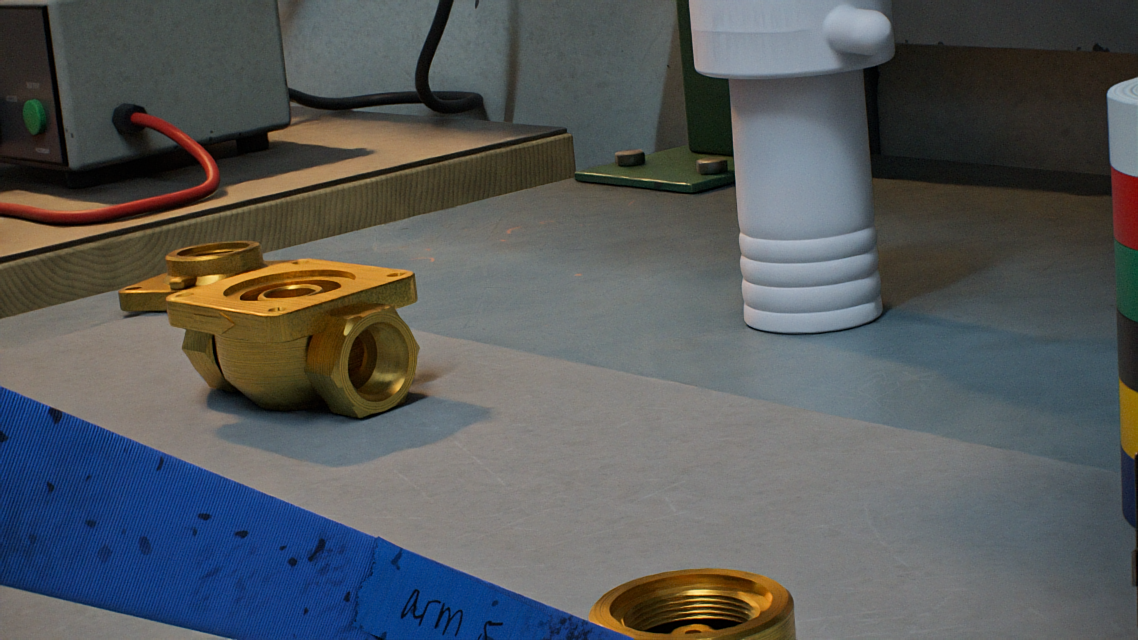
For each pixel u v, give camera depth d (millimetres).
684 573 350
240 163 1038
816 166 613
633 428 544
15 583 232
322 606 259
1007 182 817
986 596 413
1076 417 523
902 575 428
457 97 1159
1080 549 431
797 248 619
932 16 838
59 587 236
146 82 1020
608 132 1084
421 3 1176
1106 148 857
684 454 519
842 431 525
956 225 750
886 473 490
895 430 521
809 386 573
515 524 481
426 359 630
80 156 1002
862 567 434
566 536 470
